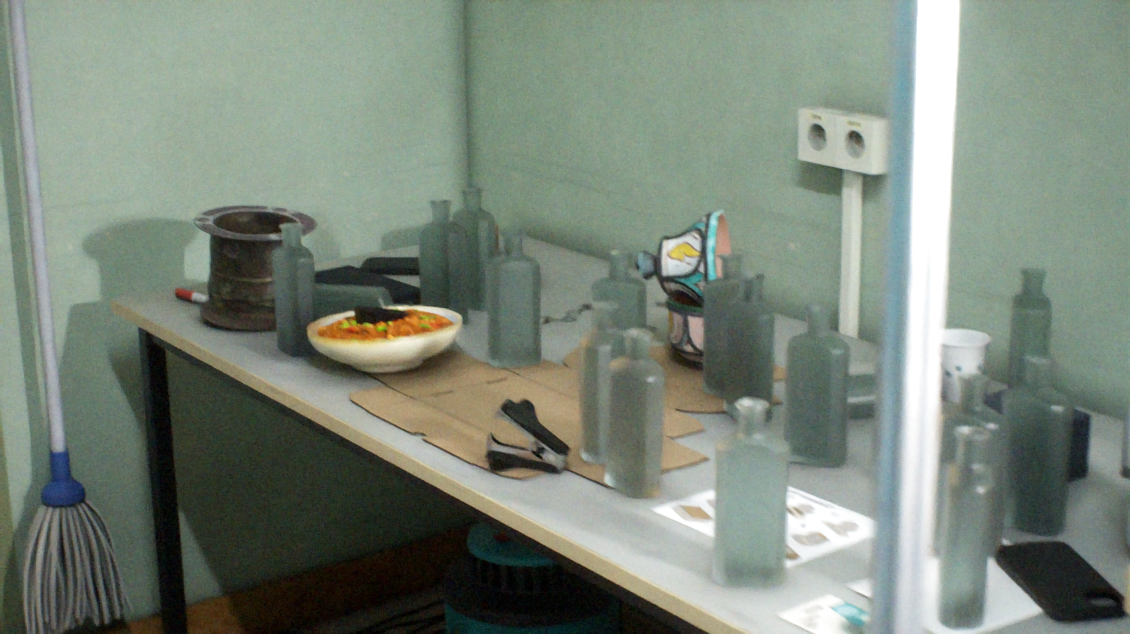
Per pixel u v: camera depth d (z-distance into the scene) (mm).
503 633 2740
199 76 2953
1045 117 2206
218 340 2551
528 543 1967
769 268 2675
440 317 2407
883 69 2416
